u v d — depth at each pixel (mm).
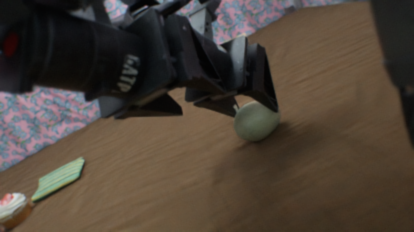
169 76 272
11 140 1071
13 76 222
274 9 1179
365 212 297
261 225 341
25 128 1077
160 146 651
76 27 237
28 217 642
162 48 279
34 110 1059
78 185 669
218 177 458
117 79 271
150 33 290
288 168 404
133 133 801
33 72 224
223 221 373
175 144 626
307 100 537
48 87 244
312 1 1130
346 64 588
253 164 446
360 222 290
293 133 468
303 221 320
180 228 398
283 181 387
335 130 428
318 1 1073
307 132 454
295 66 695
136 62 279
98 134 938
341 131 420
